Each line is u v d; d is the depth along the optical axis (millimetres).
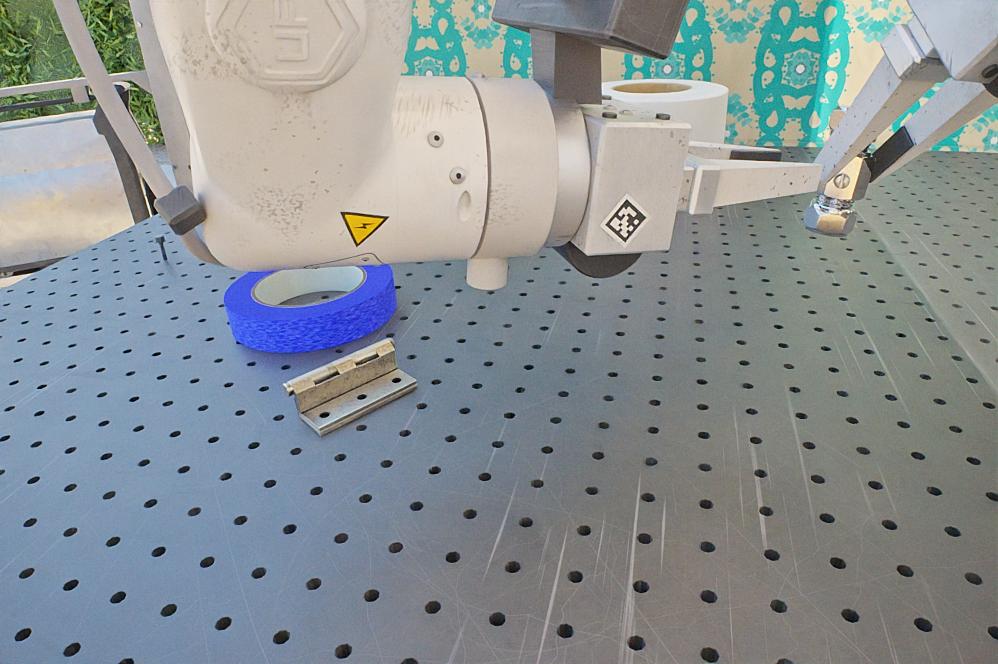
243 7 156
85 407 374
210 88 178
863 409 333
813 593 235
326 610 241
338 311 416
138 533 281
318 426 338
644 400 352
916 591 232
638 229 269
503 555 261
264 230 224
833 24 774
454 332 434
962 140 797
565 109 256
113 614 242
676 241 561
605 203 259
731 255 527
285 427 348
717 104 610
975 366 363
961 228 559
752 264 509
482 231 256
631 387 364
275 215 219
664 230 274
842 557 249
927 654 209
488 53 895
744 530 265
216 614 241
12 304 520
